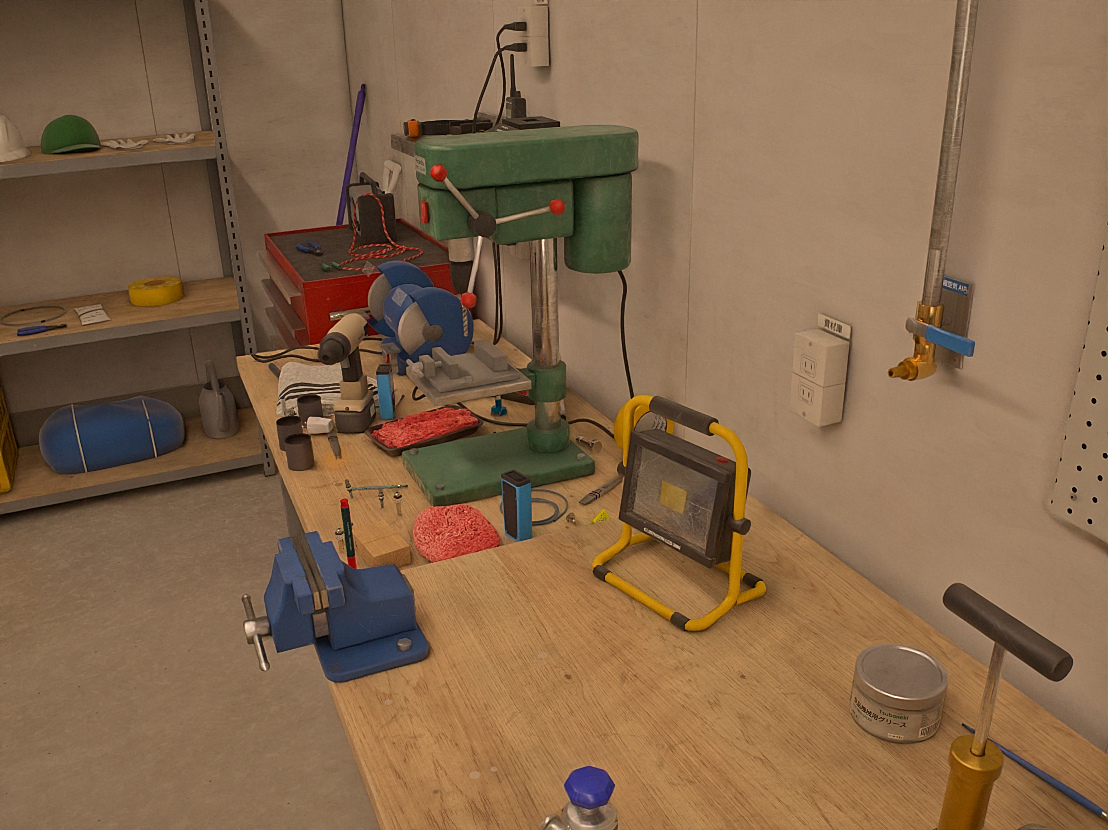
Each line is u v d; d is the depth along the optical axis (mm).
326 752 2310
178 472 3555
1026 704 1087
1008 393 1102
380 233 2948
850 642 1207
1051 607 1097
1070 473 1013
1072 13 933
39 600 2937
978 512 1178
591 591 1330
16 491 3407
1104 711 1051
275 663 2635
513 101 2036
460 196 1501
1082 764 995
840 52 1251
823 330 1394
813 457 1472
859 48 1218
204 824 2101
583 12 1891
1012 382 1094
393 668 1182
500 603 1308
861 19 1204
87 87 3449
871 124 1225
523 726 1081
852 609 1273
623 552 1423
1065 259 998
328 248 2941
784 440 1535
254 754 2306
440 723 1089
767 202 1460
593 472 1794
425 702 1123
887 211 1229
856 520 1403
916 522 1286
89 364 3805
